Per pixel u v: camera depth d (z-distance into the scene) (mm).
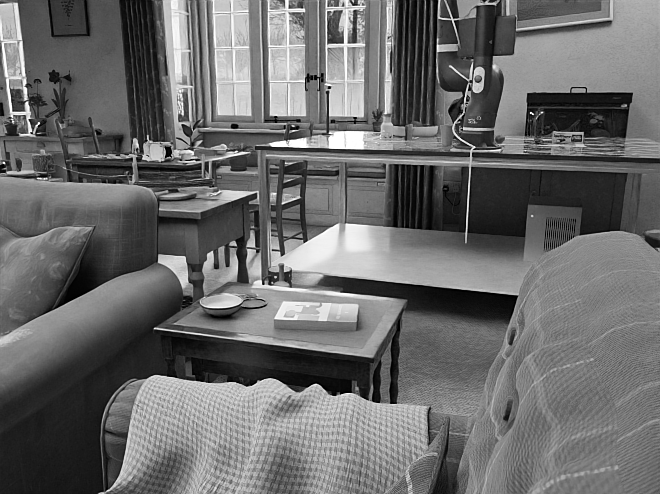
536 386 431
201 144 5906
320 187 5207
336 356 1313
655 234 3654
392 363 1676
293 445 912
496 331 2904
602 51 3957
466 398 2259
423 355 2634
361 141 3251
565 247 723
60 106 5200
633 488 275
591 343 442
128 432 1005
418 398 2259
